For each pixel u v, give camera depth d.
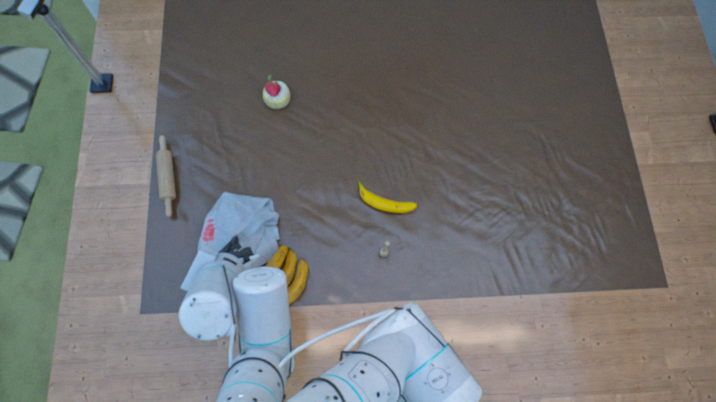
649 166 1.473
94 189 1.402
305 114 1.494
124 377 1.248
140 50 1.549
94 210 1.382
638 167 1.471
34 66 2.476
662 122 1.521
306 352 1.279
